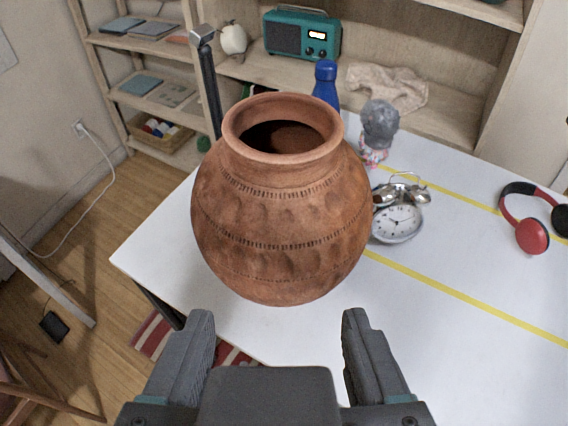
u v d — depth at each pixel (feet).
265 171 1.181
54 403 2.885
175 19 4.823
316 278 1.375
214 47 3.568
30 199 5.036
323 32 3.313
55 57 4.459
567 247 2.100
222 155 1.334
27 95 4.308
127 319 4.583
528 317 1.810
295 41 3.527
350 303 1.931
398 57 3.526
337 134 1.239
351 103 3.210
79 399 3.834
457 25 2.933
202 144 5.933
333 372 1.693
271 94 1.402
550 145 3.279
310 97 1.394
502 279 1.981
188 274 2.063
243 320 1.880
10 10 3.535
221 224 1.295
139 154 6.734
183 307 1.928
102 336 4.410
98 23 4.852
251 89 3.930
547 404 1.483
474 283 1.975
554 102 2.947
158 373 0.402
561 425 1.407
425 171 2.570
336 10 3.484
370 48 3.621
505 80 2.207
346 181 1.332
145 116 6.750
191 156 6.058
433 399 1.575
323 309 1.913
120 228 5.584
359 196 1.366
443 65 3.314
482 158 3.917
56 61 4.506
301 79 3.493
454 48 3.118
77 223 5.643
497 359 1.674
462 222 2.264
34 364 3.450
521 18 1.984
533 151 3.455
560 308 1.824
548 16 2.445
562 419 1.425
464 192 2.434
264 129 1.704
